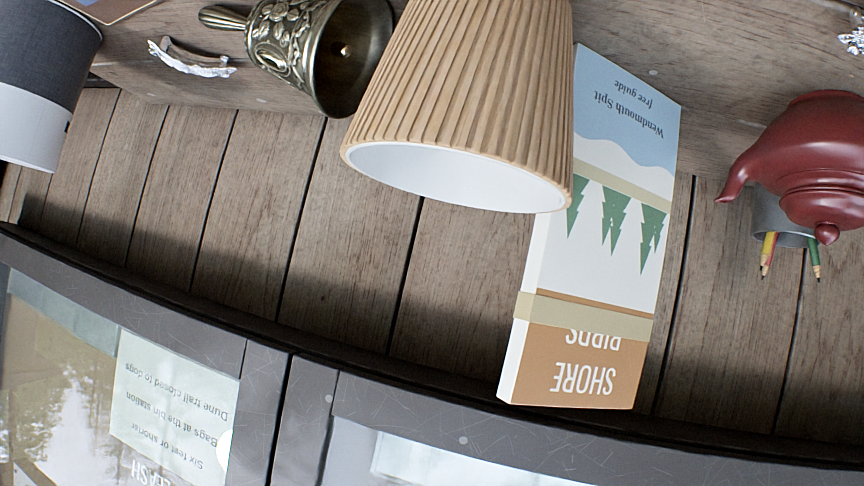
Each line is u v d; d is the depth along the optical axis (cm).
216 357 37.5
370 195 46.8
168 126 55.0
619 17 20.7
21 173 63.5
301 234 47.9
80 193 57.9
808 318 35.5
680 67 23.3
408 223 45.5
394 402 33.6
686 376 37.7
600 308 24.4
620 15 20.5
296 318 46.7
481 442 31.7
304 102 45.4
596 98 24.4
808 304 35.7
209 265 50.2
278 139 50.4
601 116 24.5
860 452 28.8
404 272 45.4
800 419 34.2
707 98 25.6
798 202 20.7
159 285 48.2
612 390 25.0
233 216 50.3
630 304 25.4
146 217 53.6
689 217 40.4
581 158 23.8
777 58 19.0
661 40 21.4
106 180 56.7
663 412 37.7
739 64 20.9
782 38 17.4
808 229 27.7
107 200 56.0
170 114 55.2
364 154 20.8
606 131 24.6
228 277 49.3
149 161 54.9
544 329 22.9
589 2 20.2
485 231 43.7
